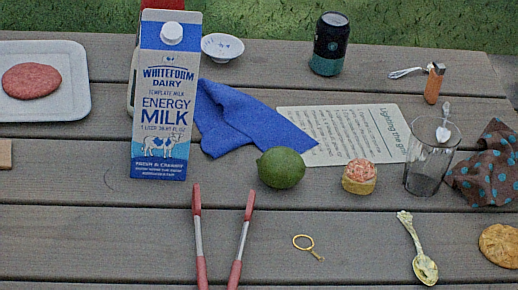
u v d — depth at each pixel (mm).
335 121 1743
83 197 1527
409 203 1612
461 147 1742
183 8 1723
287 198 1585
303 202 1582
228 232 1511
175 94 1483
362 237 1539
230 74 1811
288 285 1460
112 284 1404
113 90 1734
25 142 1604
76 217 1493
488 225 1595
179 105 1496
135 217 1509
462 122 1793
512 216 1619
